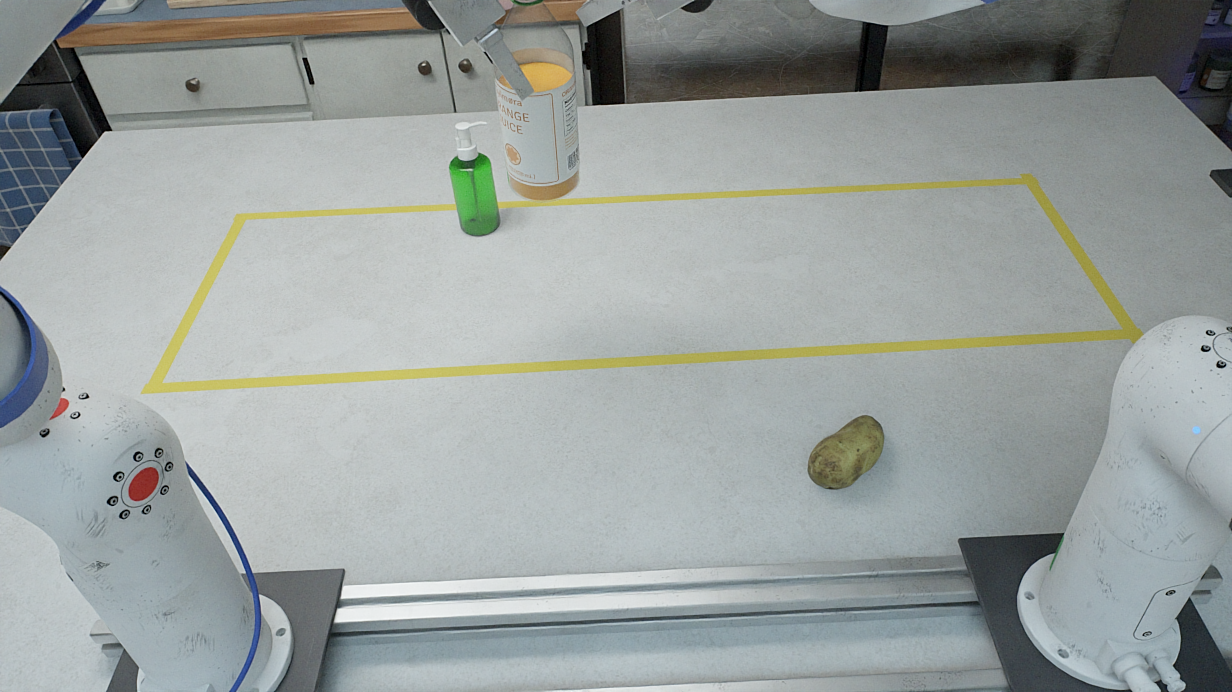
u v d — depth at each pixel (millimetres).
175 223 1387
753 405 1051
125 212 1416
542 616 819
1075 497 935
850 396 1055
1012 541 844
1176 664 749
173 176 1491
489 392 1085
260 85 1919
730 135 1512
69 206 1436
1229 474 549
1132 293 1169
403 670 824
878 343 1119
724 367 1100
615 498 959
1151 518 632
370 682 817
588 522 937
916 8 707
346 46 1869
